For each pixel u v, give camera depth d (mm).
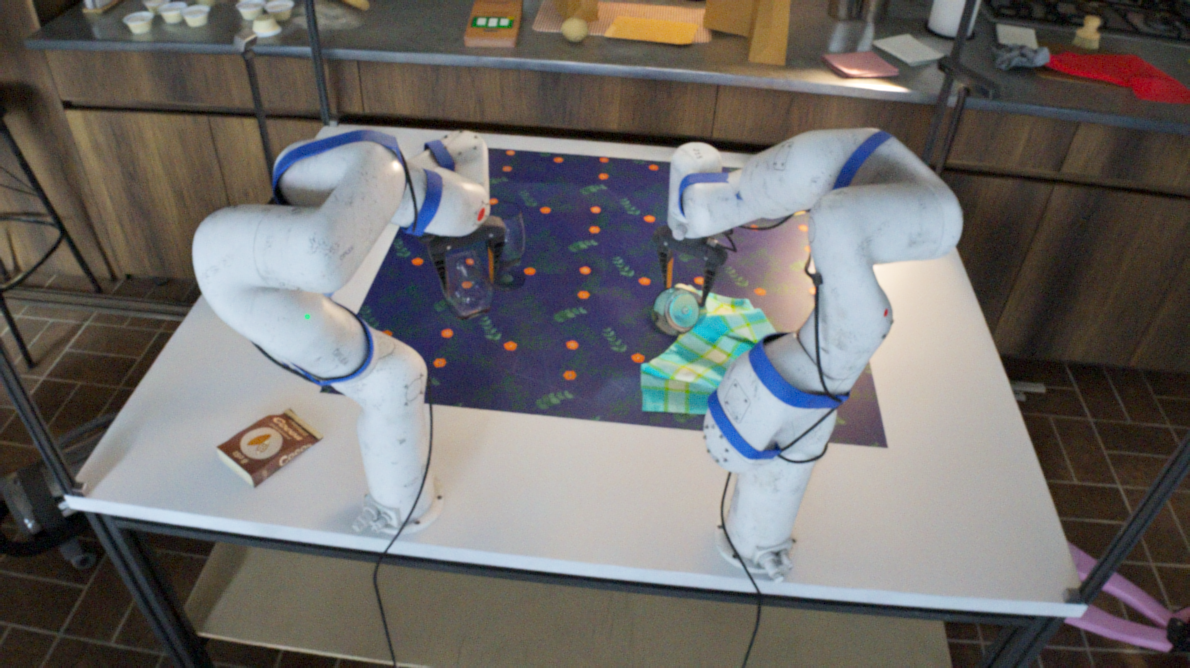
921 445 1414
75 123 2400
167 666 1829
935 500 1324
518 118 2245
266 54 2180
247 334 892
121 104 2394
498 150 2147
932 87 2071
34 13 2280
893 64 2173
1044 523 1290
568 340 1598
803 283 1752
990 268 2365
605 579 1278
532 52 2149
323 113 2208
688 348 1586
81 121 2394
